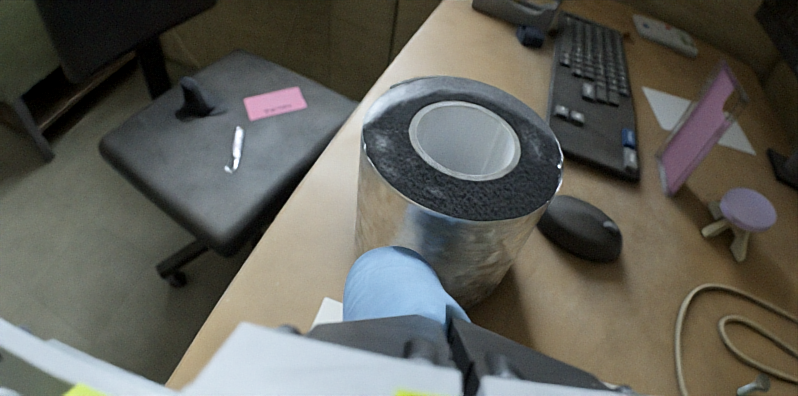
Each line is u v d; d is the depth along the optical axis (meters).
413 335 0.102
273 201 0.761
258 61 0.991
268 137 0.834
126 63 1.653
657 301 0.395
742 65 0.846
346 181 0.437
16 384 0.062
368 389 0.065
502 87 0.581
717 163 0.563
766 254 0.461
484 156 0.341
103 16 0.662
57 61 1.146
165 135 0.801
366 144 0.275
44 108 1.270
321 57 1.405
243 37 1.452
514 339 0.354
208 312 1.051
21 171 1.216
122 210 1.196
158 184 0.727
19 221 1.097
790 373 0.354
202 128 0.826
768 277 0.437
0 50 0.917
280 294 0.350
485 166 0.346
